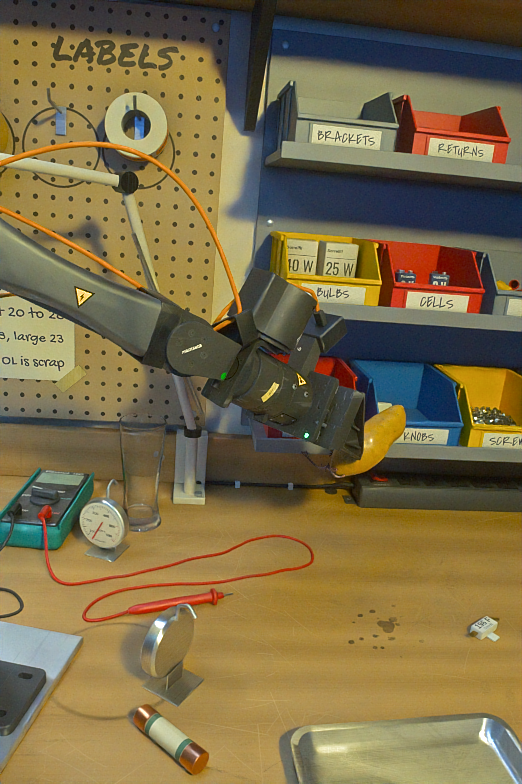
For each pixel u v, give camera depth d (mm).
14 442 1001
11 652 622
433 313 820
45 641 642
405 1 771
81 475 956
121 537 800
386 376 1025
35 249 476
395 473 1063
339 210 957
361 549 891
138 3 861
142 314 533
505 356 1053
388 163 758
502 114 935
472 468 1089
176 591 760
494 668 671
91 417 1011
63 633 656
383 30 899
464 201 969
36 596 726
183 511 955
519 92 927
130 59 860
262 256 968
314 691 619
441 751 554
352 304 810
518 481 1071
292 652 672
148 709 552
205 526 917
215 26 855
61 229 920
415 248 963
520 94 928
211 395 624
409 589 804
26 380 983
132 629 686
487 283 863
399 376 1028
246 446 1039
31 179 895
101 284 509
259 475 1057
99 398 1002
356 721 586
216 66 873
